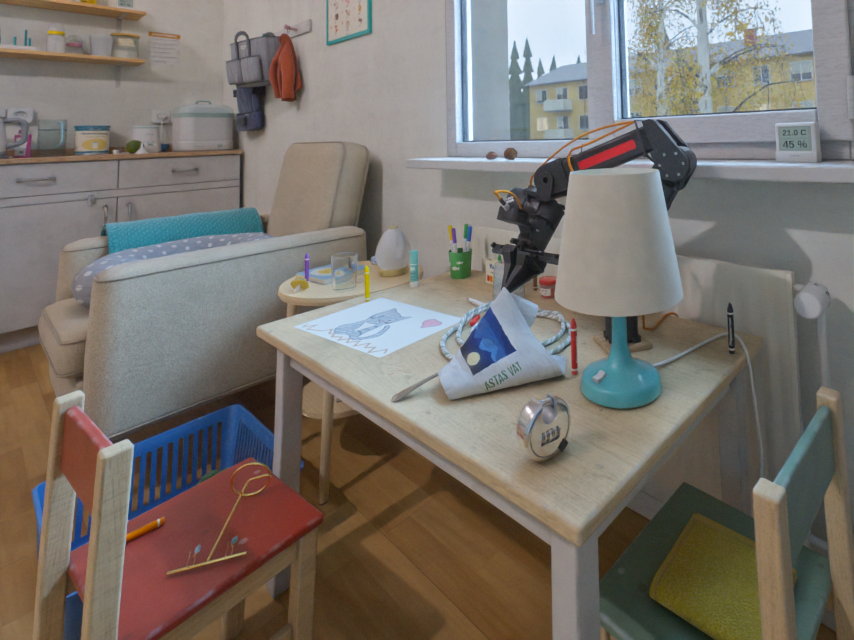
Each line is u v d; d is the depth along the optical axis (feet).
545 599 3.188
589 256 2.257
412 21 6.113
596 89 4.165
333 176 5.959
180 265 4.480
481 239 4.869
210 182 9.333
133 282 4.225
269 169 8.979
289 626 2.620
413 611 3.157
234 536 2.611
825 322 2.904
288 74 7.873
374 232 6.558
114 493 2.080
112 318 4.130
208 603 2.311
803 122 2.977
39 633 2.462
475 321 3.339
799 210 3.170
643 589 2.206
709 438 3.302
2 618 3.331
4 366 7.102
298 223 6.157
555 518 1.668
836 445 2.244
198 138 9.326
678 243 3.715
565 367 2.695
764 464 3.084
